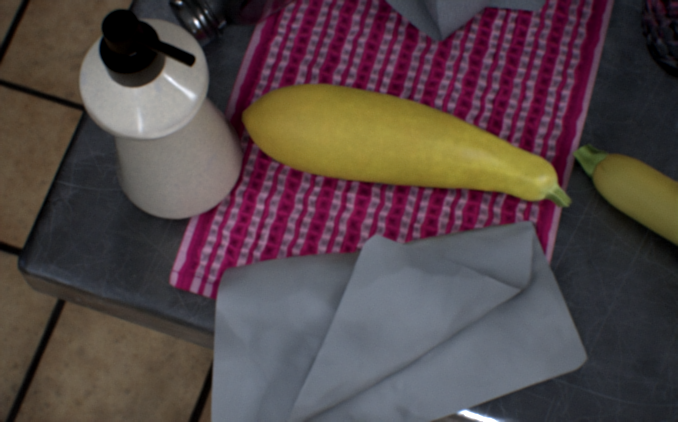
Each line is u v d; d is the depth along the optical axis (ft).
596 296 2.861
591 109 2.997
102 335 5.864
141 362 5.822
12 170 6.117
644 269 2.877
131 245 2.919
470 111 2.992
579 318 2.846
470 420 2.799
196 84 2.572
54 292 2.983
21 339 5.866
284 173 2.955
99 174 2.972
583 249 2.894
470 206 2.922
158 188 2.794
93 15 6.357
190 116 2.579
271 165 2.962
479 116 2.988
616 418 2.778
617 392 2.795
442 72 3.024
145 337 5.857
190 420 5.741
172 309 2.872
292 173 2.955
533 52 3.035
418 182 2.858
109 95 2.551
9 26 6.348
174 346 5.841
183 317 2.869
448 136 2.824
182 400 5.766
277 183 2.948
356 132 2.787
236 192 2.943
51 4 6.380
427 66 3.029
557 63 3.025
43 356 5.839
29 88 6.247
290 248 2.900
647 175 2.830
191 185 2.798
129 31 2.430
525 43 3.042
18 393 5.793
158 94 2.541
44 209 2.953
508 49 3.038
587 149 2.909
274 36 3.061
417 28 3.060
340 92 2.820
